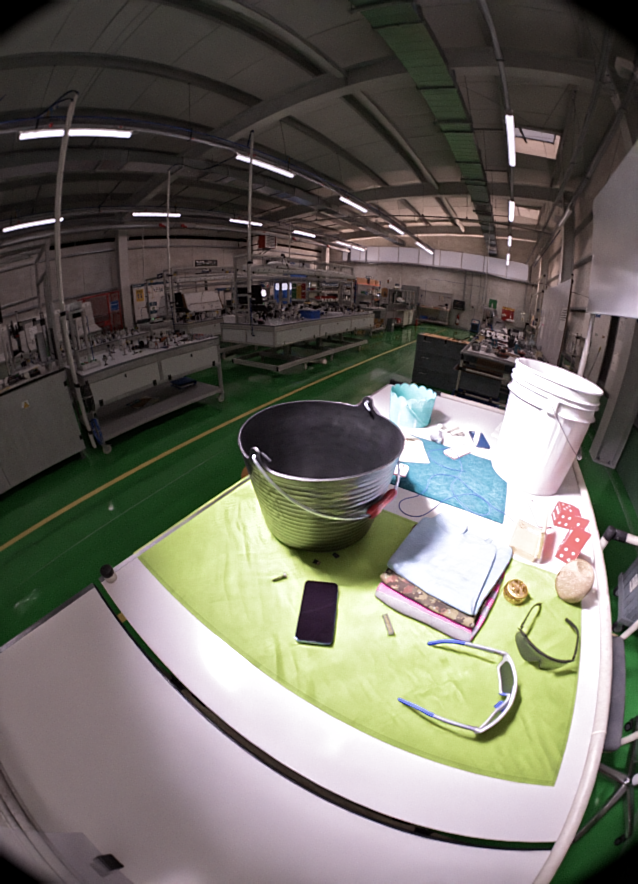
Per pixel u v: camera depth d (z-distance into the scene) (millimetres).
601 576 433
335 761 251
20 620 1005
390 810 172
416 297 14147
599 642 320
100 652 353
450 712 299
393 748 262
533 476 731
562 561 525
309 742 278
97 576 1446
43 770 117
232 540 628
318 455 789
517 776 167
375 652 409
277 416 714
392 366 5705
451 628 420
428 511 718
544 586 477
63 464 2482
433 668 372
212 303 7731
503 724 257
